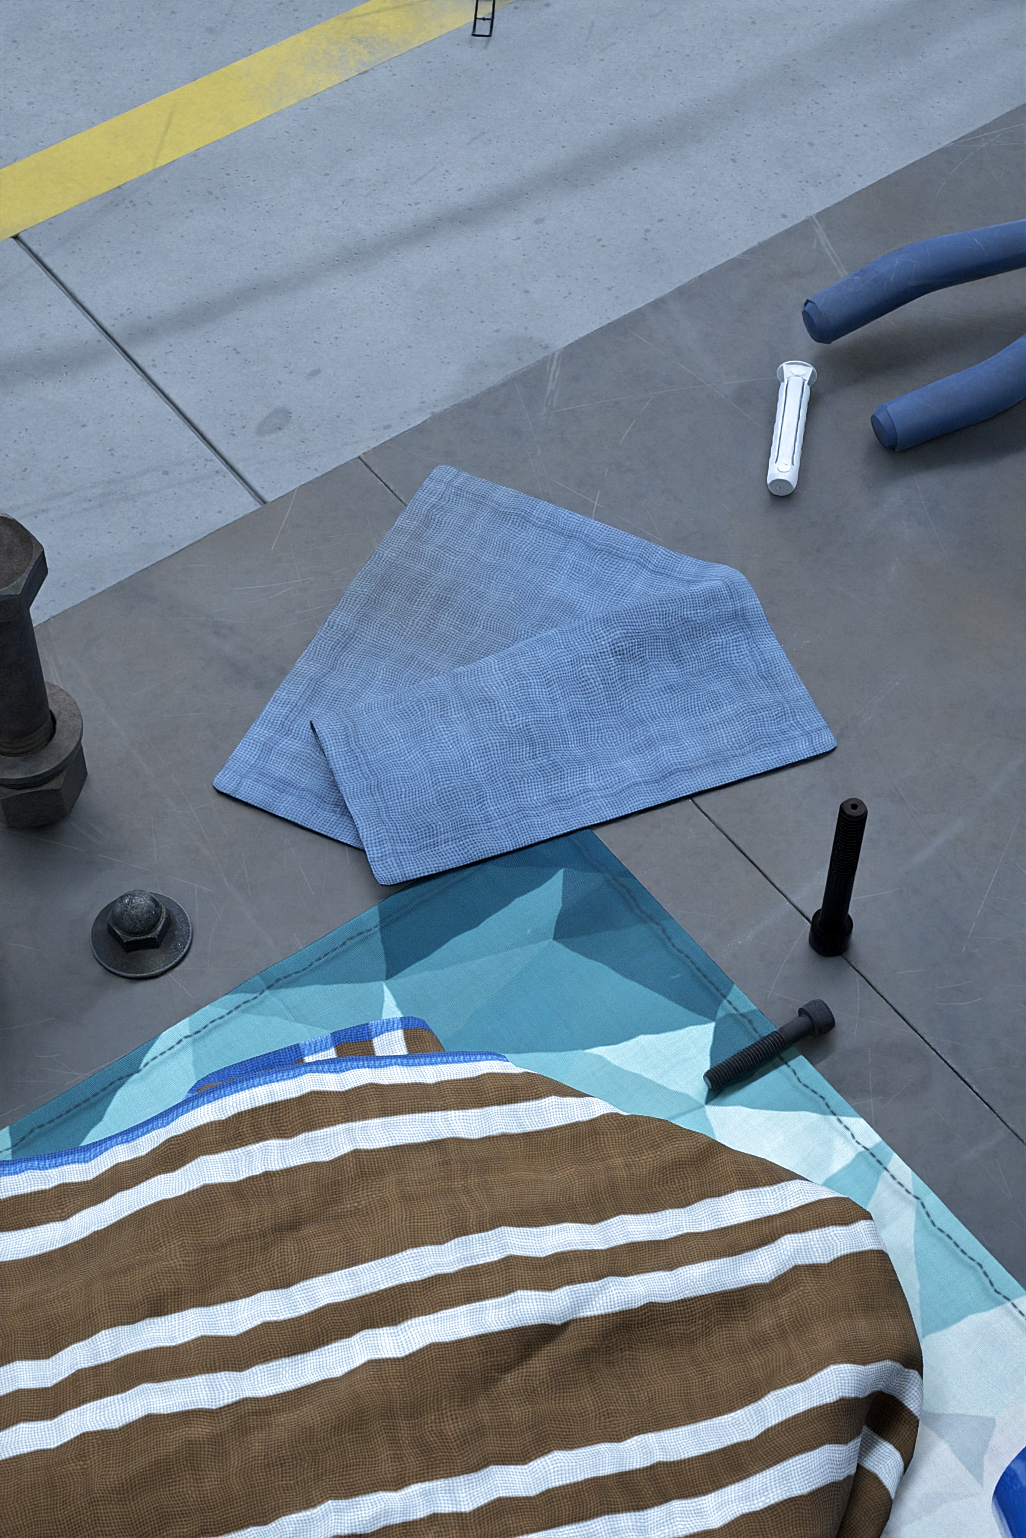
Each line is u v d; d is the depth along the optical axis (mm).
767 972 786
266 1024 772
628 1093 760
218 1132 733
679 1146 733
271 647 857
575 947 789
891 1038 773
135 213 2225
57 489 2043
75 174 2253
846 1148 750
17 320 2150
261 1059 764
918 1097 762
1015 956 790
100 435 2076
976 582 875
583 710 835
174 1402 683
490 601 866
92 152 2269
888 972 786
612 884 802
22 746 782
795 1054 768
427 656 853
